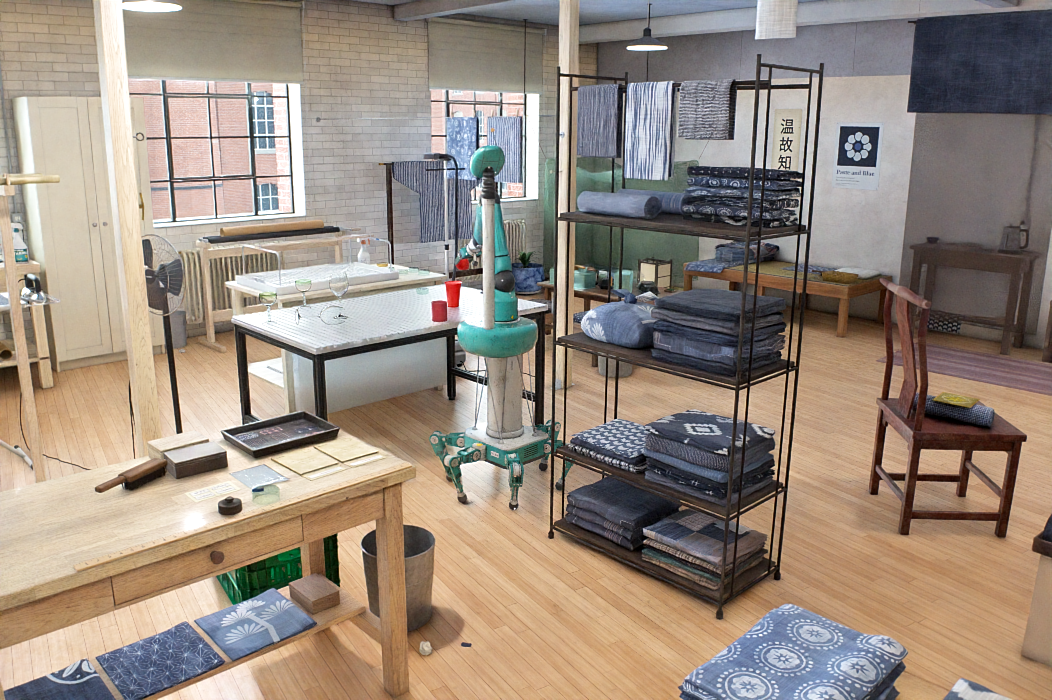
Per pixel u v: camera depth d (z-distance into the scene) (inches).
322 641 112.89
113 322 245.02
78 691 87.66
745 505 118.86
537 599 123.88
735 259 328.30
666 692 102.93
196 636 97.47
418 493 160.12
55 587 70.25
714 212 116.50
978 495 159.38
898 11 266.74
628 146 120.16
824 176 316.51
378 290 205.48
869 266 309.47
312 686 103.48
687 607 121.82
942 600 122.97
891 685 52.23
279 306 188.71
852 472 170.72
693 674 50.24
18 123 227.89
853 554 137.08
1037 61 147.50
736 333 111.74
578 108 125.72
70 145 228.29
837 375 239.73
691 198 120.17
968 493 160.32
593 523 137.88
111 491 87.83
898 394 222.33
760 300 118.06
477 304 186.11
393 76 314.60
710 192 116.06
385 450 181.54
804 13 290.14
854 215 310.44
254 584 113.82
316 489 89.17
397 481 94.19
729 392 223.55
